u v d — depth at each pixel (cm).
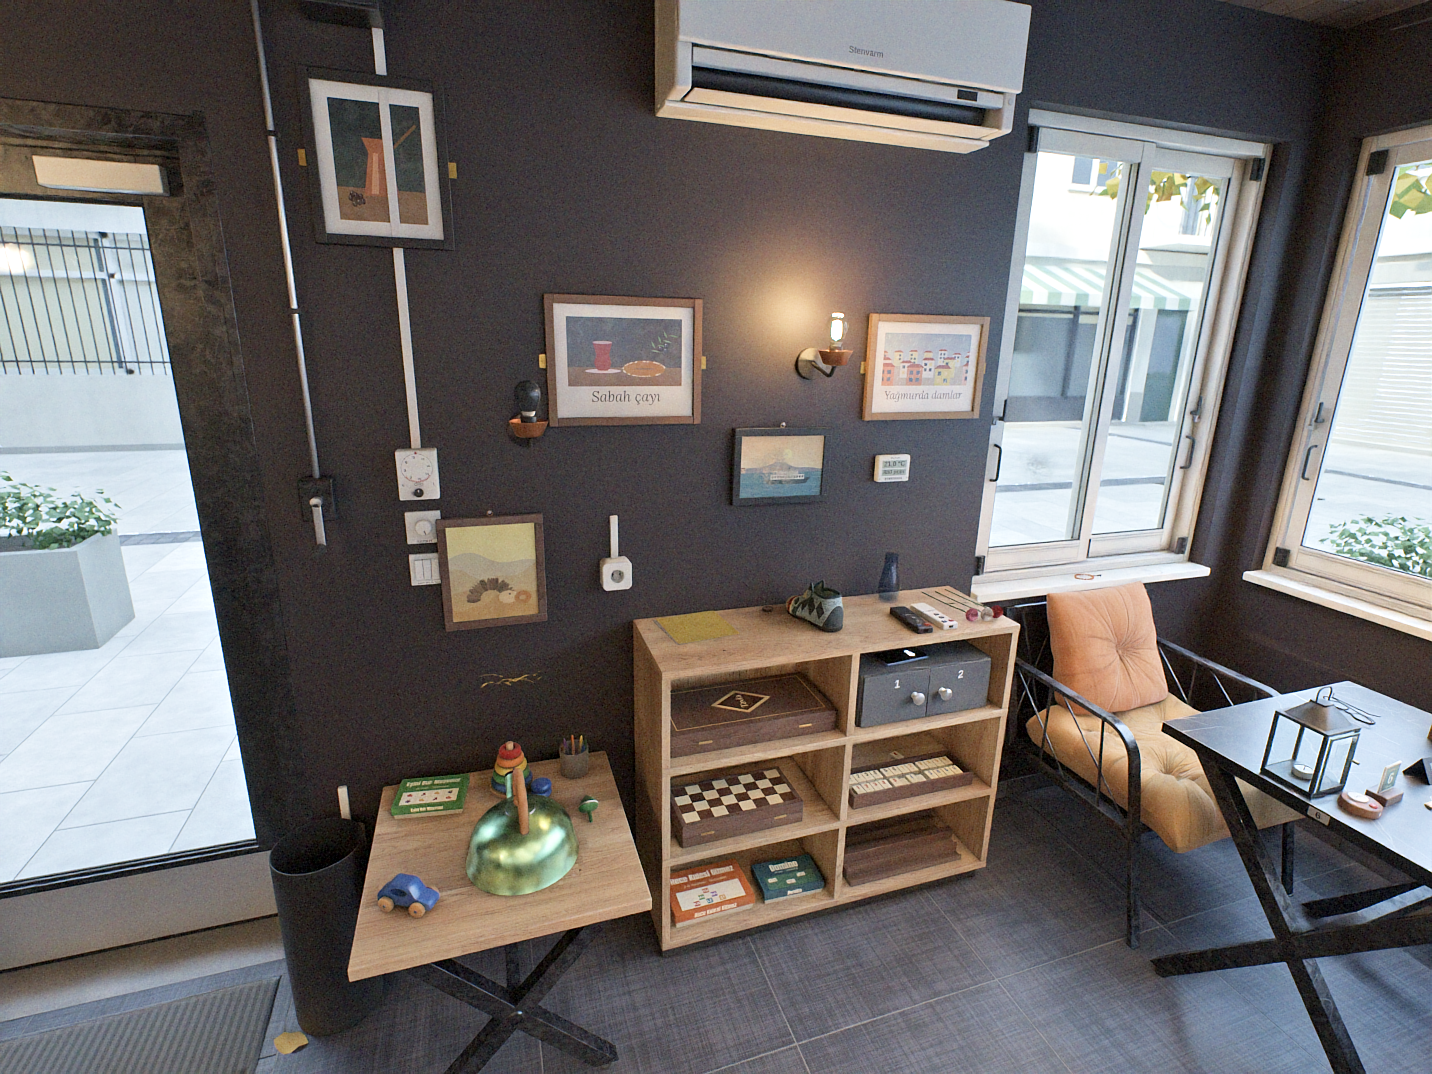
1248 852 170.8
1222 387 262.2
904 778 218.7
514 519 182.9
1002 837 250.4
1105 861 240.0
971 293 212.0
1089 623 238.3
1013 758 269.5
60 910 189.0
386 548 177.3
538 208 168.6
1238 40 219.2
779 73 160.3
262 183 150.4
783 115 171.6
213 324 154.0
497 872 154.7
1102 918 216.2
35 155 146.3
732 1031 178.6
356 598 178.1
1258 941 171.9
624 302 178.5
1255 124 229.5
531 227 169.1
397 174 156.8
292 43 146.0
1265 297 250.2
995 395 232.2
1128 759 202.0
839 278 197.4
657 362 186.0
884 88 168.8
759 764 229.2
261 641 173.6
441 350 169.7
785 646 187.9
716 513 203.8
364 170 154.6
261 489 164.8
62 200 153.4
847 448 212.0
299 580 172.8
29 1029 175.1
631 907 154.0
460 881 158.7
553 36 160.5
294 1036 174.8
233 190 149.1
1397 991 193.9
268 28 144.1
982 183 203.9
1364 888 230.6
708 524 203.9
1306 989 160.5
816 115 171.8
